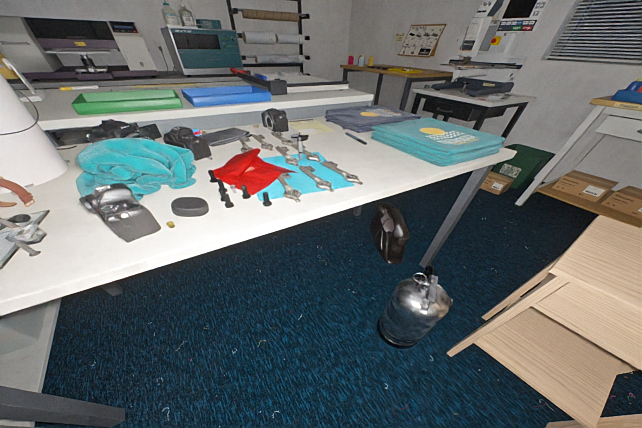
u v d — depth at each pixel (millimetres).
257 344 1008
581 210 1907
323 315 1122
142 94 999
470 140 759
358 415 825
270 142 845
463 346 897
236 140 841
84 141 2324
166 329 1050
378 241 1424
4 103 487
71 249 403
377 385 899
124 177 510
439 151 691
